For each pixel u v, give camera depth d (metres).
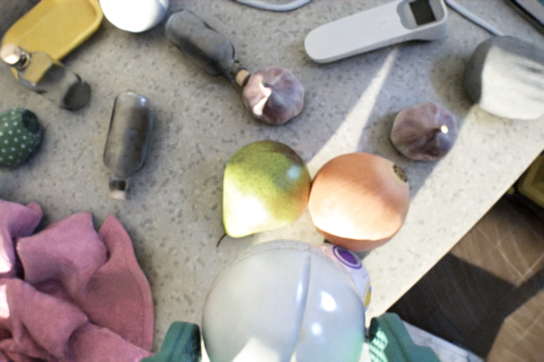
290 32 0.341
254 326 0.110
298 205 0.247
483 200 0.291
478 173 0.296
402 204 0.230
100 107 0.342
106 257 0.293
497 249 1.089
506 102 0.269
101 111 0.341
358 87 0.322
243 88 0.332
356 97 0.320
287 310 0.111
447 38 0.325
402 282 0.283
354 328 0.118
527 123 0.301
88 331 0.269
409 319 1.070
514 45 0.261
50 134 0.342
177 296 0.297
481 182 0.294
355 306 0.123
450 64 0.319
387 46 0.328
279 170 0.237
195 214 0.311
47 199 0.327
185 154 0.324
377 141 0.310
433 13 0.283
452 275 1.086
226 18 0.351
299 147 0.315
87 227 0.294
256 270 0.123
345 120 0.317
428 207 0.294
